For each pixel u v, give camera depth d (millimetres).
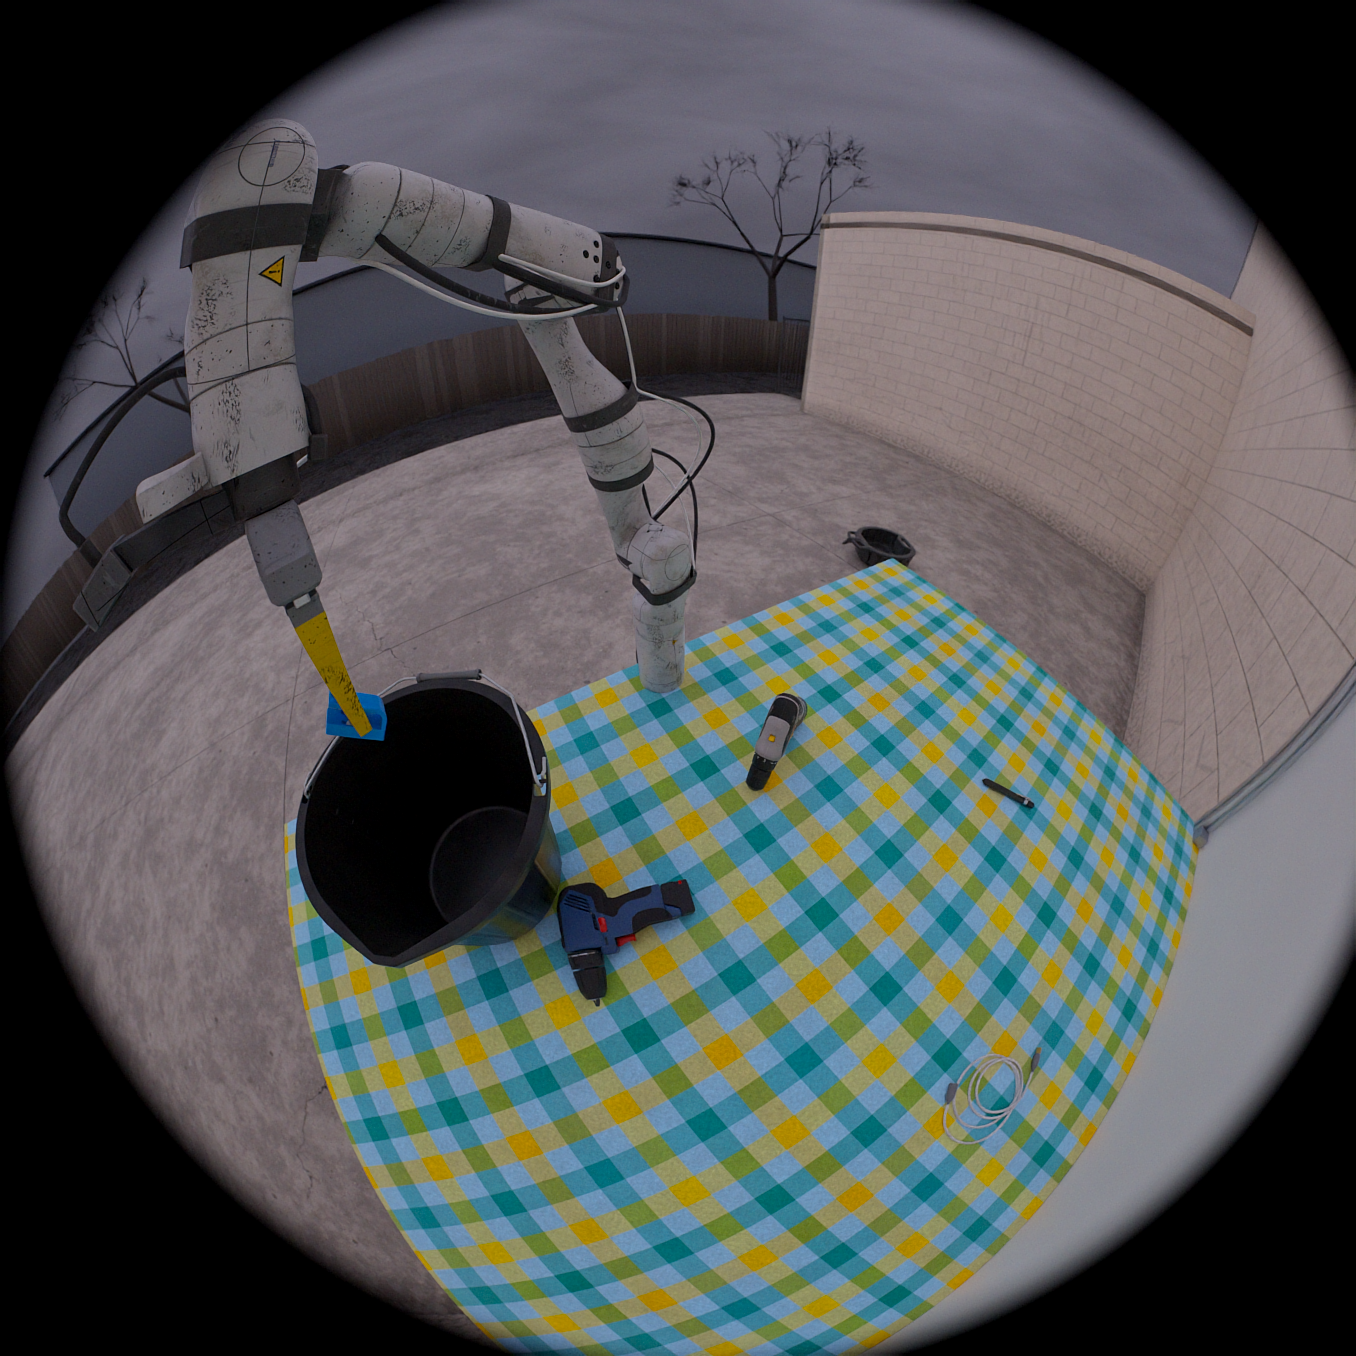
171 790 1040
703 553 2724
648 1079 355
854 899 540
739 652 902
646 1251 156
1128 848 533
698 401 6774
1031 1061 308
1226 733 653
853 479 4041
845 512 3369
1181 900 413
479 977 424
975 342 3619
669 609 670
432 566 2598
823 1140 287
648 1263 139
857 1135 286
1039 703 824
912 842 601
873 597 1078
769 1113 322
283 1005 654
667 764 701
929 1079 330
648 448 472
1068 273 2083
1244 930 193
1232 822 396
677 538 596
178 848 854
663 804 648
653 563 593
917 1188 203
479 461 4335
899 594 1098
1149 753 1228
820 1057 376
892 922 510
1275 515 578
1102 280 1803
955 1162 221
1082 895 489
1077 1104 221
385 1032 326
